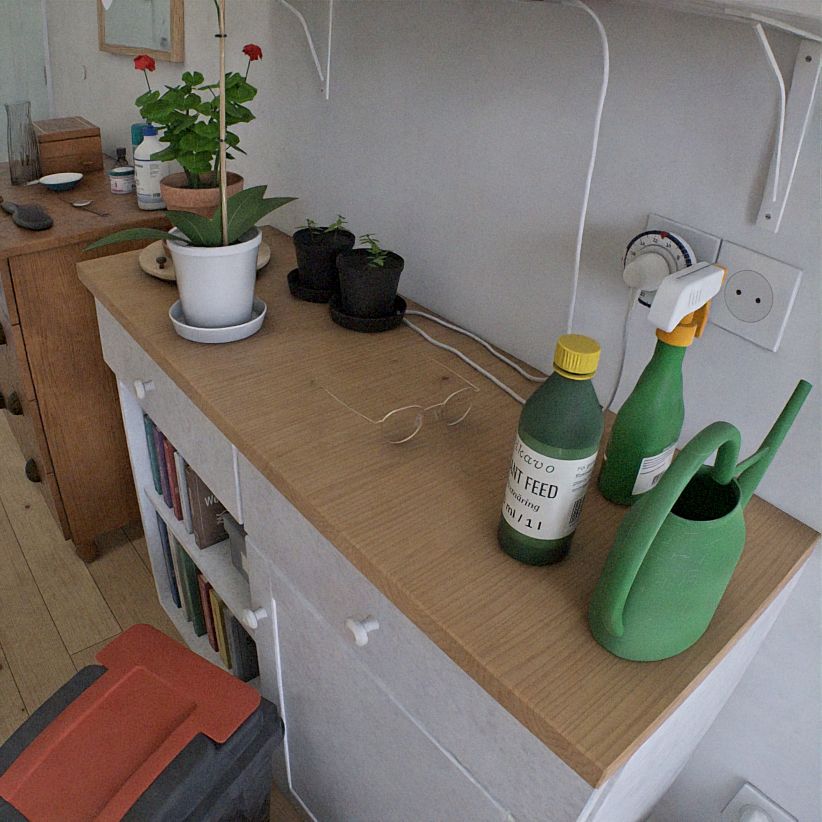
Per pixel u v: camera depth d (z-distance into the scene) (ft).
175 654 2.938
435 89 2.778
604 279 2.439
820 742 2.215
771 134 1.809
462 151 2.776
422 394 2.566
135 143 4.617
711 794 2.705
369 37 2.981
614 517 2.043
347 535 1.893
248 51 3.141
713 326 2.157
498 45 2.456
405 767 2.306
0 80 6.865
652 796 2.493
